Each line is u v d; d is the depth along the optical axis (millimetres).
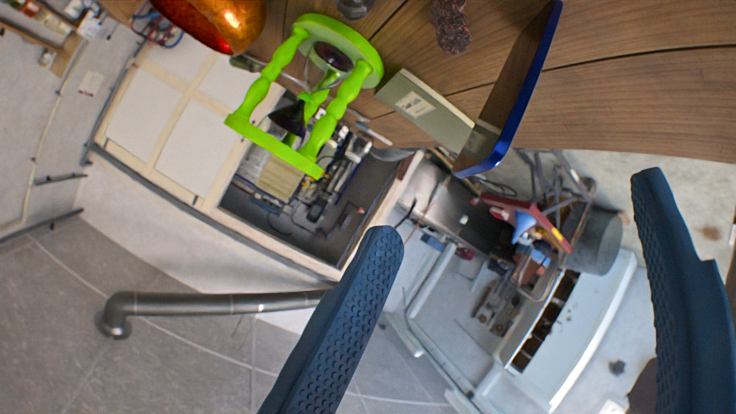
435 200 3584
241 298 2153
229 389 1703
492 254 4071
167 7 346
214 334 2225
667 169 1029
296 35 400
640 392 190
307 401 87
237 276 2841
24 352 577
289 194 4079
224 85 2439
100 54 1467
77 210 1958
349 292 115
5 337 499
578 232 1927
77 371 848
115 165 2120
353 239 3387
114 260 2038
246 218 4759
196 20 409
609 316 2277
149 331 1667
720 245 955
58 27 763
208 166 2520
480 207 3954
